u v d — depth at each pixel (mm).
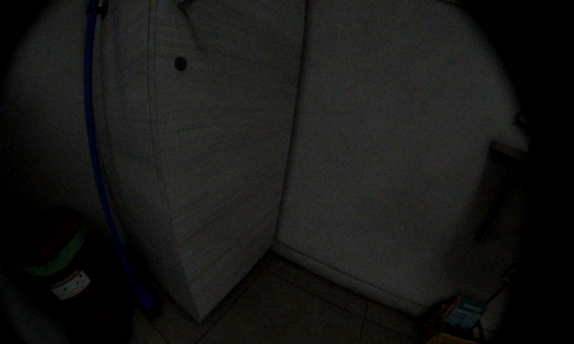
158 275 697
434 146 436
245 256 747
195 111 310
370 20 391
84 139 535
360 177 642
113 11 228
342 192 708
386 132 525
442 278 523
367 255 730
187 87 275
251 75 395
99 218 686
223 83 337
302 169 778
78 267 378
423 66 362
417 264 590
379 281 729
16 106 269
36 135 366
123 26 222
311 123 677
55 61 325
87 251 428
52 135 419
